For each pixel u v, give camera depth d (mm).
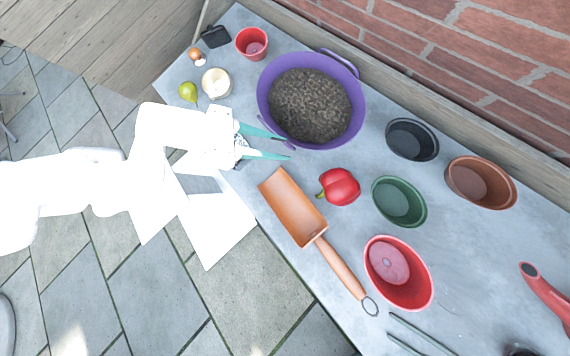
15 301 1689
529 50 368
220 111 563
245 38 953
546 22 326
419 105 633
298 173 730
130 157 502
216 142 512
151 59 1157
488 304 507
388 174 655
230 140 519
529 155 479
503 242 535
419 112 659
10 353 1531
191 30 1216
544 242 516
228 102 909
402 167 651
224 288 1308
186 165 1662
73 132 2168
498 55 410
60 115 2318
